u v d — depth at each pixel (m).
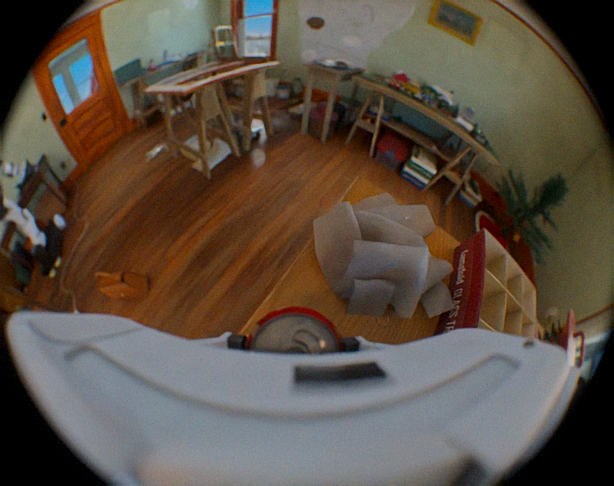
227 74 0.735
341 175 1.382
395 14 0.736
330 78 1.057
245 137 1.355
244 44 1.862
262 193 1.210
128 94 1.248
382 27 0.946
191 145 1.377
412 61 1.117
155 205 1.078
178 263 0.901
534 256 0.967
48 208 0.610
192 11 0.915
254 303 0.858
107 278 0.569
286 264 0.981
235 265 0.945
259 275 0.935
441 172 1.223
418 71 1.172
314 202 1.214
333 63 1.070
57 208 0.761
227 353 0.055
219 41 1.785
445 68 0.955
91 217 0.934
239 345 0.089
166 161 1.327
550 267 0.661
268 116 1.370
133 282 0.671
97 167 1.276
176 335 0.703
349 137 1.527
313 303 0.213
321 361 0.056
